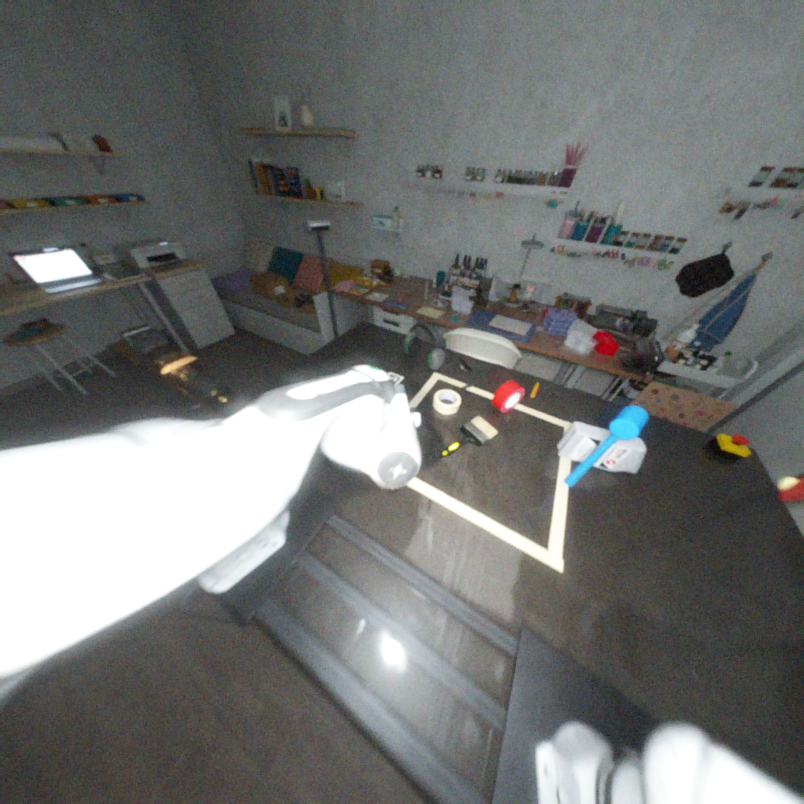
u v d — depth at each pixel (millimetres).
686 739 225
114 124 2056
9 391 2071
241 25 1916
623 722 450
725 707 491
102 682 986
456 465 863
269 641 1088
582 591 618
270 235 3016
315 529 663
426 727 459
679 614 592
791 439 1316
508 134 1577
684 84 1201
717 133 1235
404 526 712
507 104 1506
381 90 1746
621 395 2105
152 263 2240
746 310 1530
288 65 1922
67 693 963
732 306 1488
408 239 2257
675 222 1462
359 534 664
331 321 2337
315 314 2391
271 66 1980
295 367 1229
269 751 887
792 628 582
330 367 1240
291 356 2644
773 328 1521
